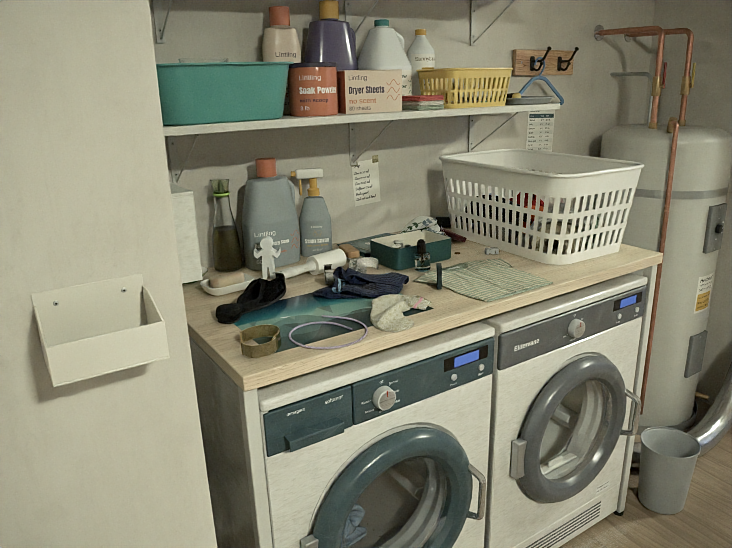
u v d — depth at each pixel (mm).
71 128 684
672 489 1958
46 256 702
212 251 1710
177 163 1589
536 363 1550
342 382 1207
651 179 2183
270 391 1154
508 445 1570
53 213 695
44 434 749
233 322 1298
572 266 1627
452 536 1466
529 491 1631
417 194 2067
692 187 2150
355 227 1959
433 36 1945
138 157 733
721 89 2371
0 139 647
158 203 760
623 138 2231
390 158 1969
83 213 713
